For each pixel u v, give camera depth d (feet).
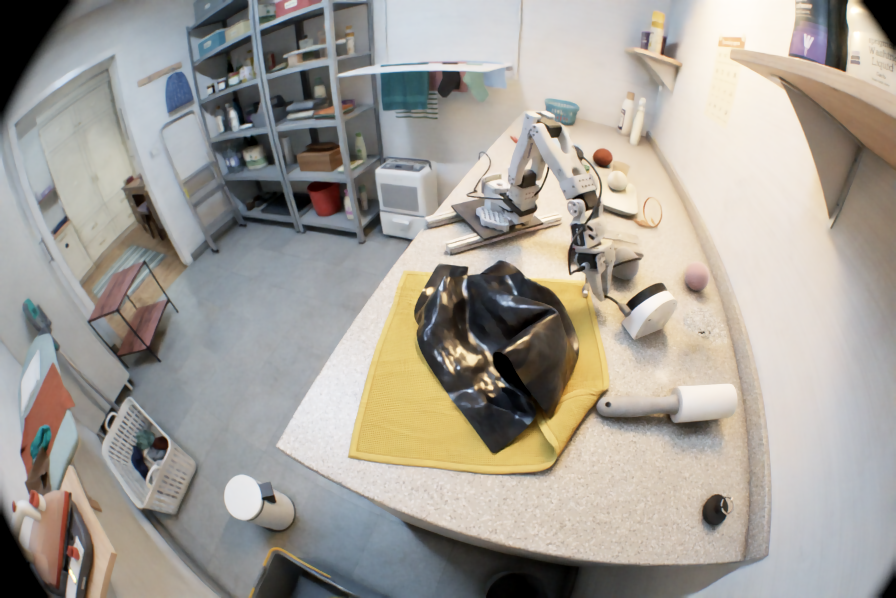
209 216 7.051
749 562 0.721
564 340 1.385
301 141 6.957
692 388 1.209
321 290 6.050
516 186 1.845
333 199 6.954
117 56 1.966
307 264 6.596
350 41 4.418
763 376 1.229
